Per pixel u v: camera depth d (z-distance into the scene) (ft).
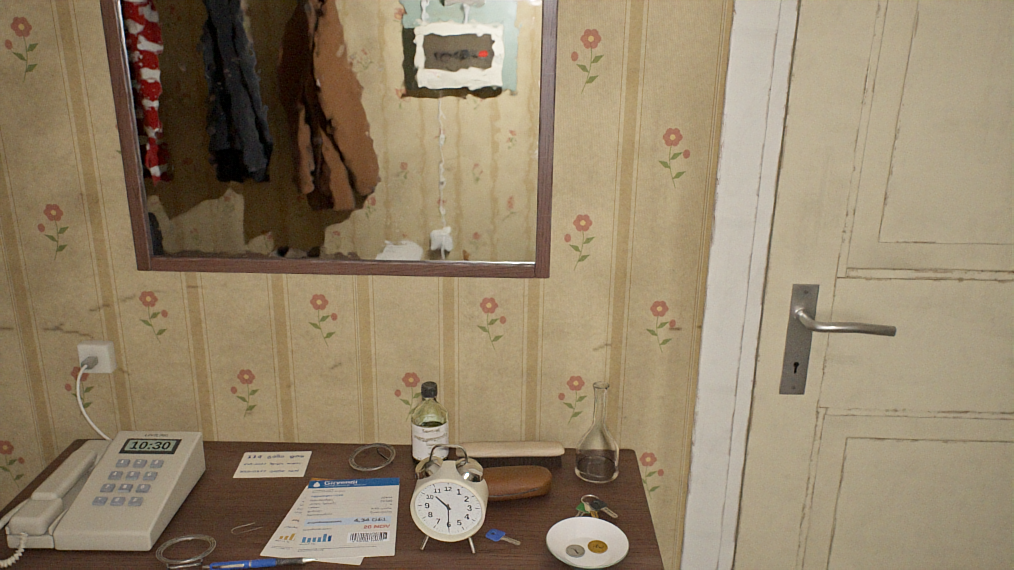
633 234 4.168
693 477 4.557
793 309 4.264
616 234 4.169
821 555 4.797
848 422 4.528
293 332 4.369
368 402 4.490
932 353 4.344
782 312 4.287
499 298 4.288
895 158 4.046
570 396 4.457
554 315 4.312
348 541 3.726
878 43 3.874
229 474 4.249
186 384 4.475
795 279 4.230
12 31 3.917
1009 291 4.231
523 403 4.475
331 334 4.368
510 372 4.419
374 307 4.316
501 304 4.298
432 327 4.346
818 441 4.528
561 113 3.986
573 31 3.867
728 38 3.865
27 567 3.556
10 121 4.049
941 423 4.519
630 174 4.073
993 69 3.909
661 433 4.516
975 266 4.240
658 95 3.951
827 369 4.384
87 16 3.889
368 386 4.460
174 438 4.136
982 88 3.937
